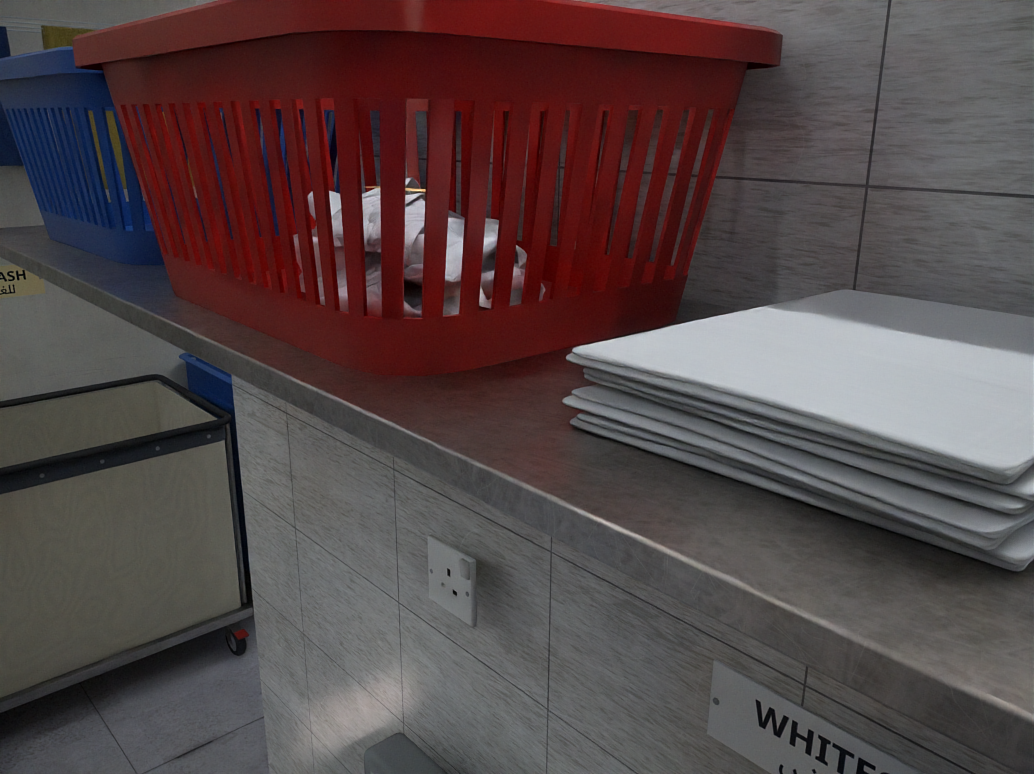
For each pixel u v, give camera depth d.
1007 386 0.346
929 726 0.230
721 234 0.673
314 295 0.499
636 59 0.494
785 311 0.478
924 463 0.292
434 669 1.140
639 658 0.836
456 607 1.002
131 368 2.919
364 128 0.850
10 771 2.221
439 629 1.110
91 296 0.745
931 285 0.559
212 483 2.537
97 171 0.814
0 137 2.432
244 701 2.499
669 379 0.362
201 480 2.510
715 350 0.394
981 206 0.527
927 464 0.291
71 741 2.331
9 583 2.215
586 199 0.719
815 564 0.281
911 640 0.239
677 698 0.807
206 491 2.529
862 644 0.240
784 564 0.280
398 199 0.436
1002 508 0.271
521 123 0.456
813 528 0.306
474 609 0.980
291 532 1.405
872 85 0.563
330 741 1.450
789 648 0.259
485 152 0.447
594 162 0.710
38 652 2.302
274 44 0.437
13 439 2.664
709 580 0.278
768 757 0.734
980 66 0.513
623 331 0.580
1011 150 0.509
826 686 0.680
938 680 0.225
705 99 0.547
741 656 0.739
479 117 0.436
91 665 2.404
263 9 0.407
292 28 0.390
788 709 0.708
